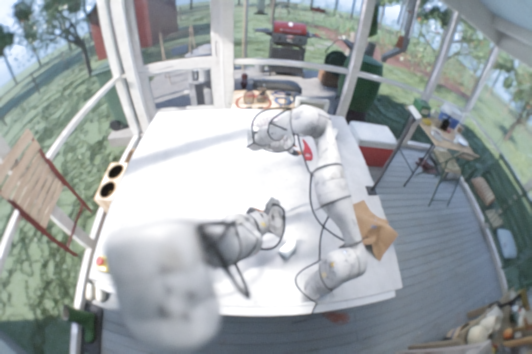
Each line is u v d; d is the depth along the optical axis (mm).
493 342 427
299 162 1145
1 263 406
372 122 3056
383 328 1145
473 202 1874
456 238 1610
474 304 1082
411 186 2054
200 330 123
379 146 1950
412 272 1423
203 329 125
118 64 1541
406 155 2402
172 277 125
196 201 959
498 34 814
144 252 120
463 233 1639
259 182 1046
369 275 761
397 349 1008
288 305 693
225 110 1438
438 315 1120
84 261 1258
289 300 705
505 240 995
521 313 418
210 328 131
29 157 654
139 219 875
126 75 1637
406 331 1094
